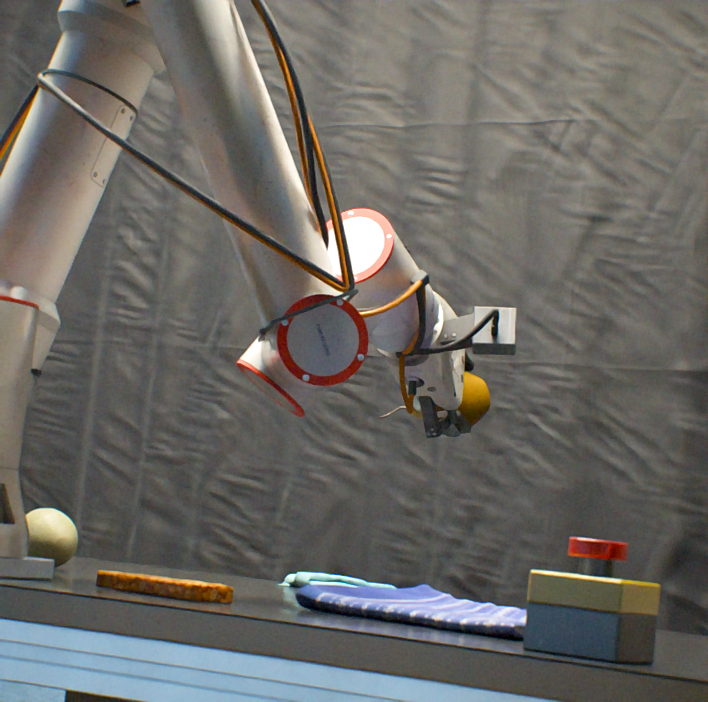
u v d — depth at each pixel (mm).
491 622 1448
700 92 2214
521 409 2275
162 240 2587
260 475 2465
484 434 2300
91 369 2621
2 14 2783
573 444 2234
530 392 2268
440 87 2394
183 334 2547
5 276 1741
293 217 1655
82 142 1763
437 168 2381
